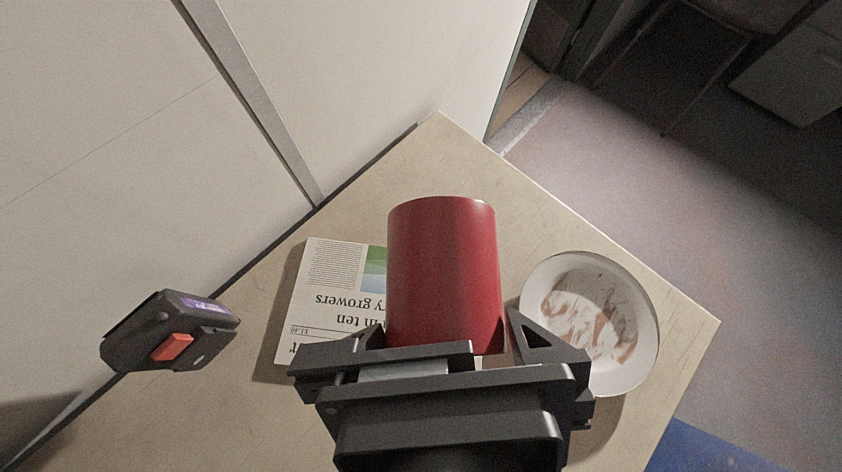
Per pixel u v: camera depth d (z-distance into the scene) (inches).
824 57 52.23
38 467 14.78
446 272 7.08
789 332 48.45
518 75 64.59
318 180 19.06
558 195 55.02
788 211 56.21
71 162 9.12
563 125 60.58
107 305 13.39
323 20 12.23
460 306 6.88
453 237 7.34
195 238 14.65
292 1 10.85
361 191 20.76
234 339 17.18
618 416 16.77
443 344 5.52
